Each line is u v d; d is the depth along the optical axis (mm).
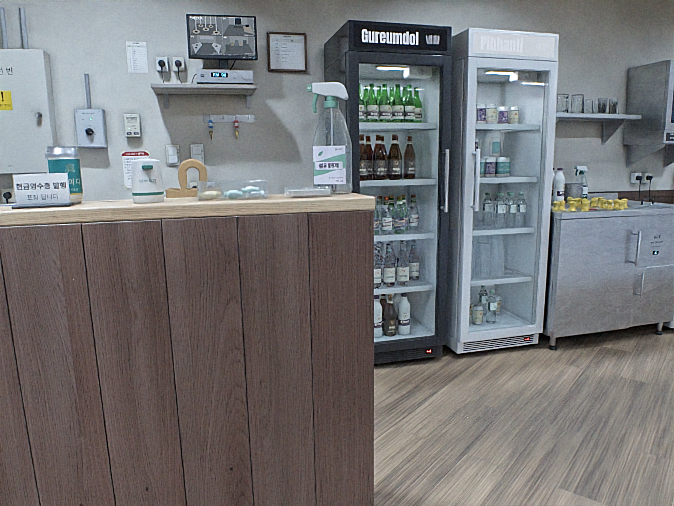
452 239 2982
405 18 3105
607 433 2142
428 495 1771
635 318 3210
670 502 1686
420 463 1965
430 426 2243
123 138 2815
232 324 1060
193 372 1057
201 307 1037
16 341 955
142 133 2836
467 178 2785
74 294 968
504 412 2353
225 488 1124
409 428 2230
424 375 2786
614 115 3369
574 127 3557
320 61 3020
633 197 3806
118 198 2865
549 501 1719
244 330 1070
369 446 1201
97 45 2696
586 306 3062
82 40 2672
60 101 2698
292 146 3069
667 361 2890
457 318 3004
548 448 2044
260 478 1142
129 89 2777
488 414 2338
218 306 1046
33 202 971
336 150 1168
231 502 1134
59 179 978
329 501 1200
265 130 3010
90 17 2662
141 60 2765
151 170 1019
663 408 2341
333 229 1080
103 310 988
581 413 2322
